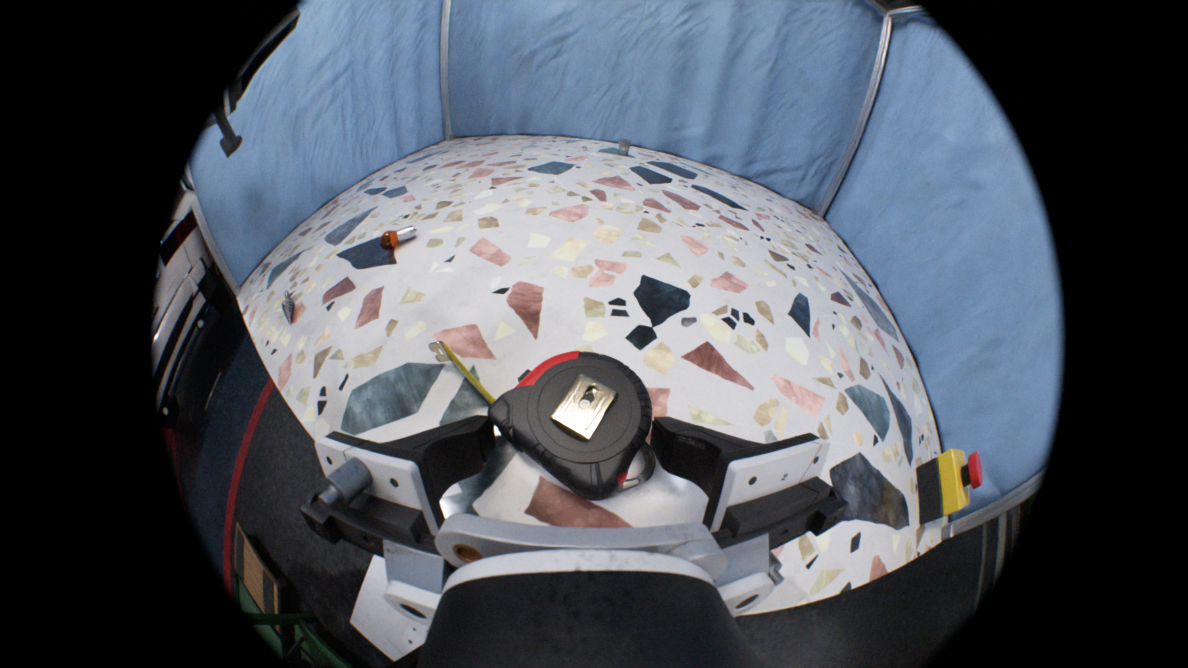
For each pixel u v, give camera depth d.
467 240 0.239
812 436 0.070
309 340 0.138
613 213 0.303
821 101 0.334
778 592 0.083
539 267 0.221
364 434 0.111
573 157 0.467
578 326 0.185
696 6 0.249
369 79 0.245
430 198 0.309
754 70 0.353
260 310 0.137
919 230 0.225
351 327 0.155
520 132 0.644
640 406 0.123
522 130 0.641
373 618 0.133
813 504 0.056
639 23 0.327
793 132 0.448
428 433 0.088
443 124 0.598
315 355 0.132
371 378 0.135
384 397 0.129
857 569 0.079
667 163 0.528
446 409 0.135
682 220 0.319
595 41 0.385
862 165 0.358
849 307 0.271
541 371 0.129
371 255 0.215
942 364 0.170
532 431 0.109
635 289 0.217
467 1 0.236
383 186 0.364
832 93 0.298
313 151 0.228
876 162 0.309
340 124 0.253
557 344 0.174
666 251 0.262
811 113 0.377
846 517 0.108
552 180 0.362
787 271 0.287
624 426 0.117
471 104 0.566
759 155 0.542
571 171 0.400
